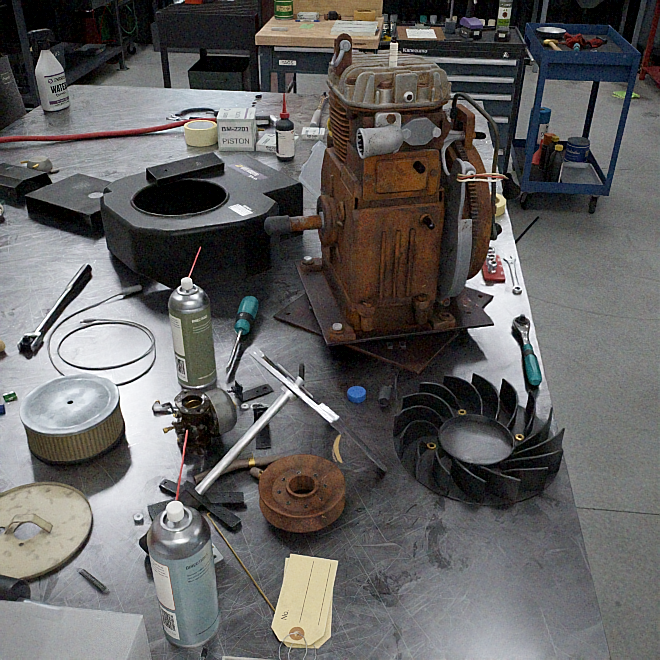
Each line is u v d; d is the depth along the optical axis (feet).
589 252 11.780
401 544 3.012
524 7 22.709
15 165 6.229
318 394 3.847
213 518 3.120
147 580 2.849
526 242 12.064
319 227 4.171
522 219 12.834
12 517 3.105
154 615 2.719
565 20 22.748
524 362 4.056
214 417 3.362
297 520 3.066
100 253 5.183
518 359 4.135
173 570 2.377
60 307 4.512
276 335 4.318
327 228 4.065
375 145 3.372
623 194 13.844
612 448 7.855
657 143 16.368
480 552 2.981
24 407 3.425
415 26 12.277
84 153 6.913
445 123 3.582
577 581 2.866
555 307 10.320
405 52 11.479
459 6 22.897
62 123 7.677
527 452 3.364
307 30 11.932
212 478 2.962
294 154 6.841
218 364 4.065
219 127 6.895
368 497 3.231
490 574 2.890
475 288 4.815
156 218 4.709
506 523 3.113
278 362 4.087
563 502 3.218
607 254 11.726
